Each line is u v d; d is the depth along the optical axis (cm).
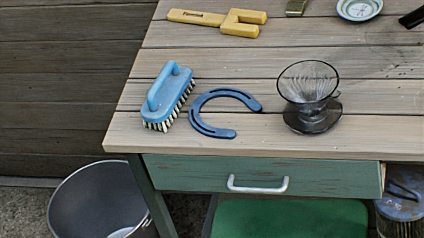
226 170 159.7
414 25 165.8
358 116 152.6
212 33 178.4
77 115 240.5
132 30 209.4
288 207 209.6
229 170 159.5
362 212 203.7
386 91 155.5
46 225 257.3
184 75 164.1
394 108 152.1
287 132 153.6
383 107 152.8
